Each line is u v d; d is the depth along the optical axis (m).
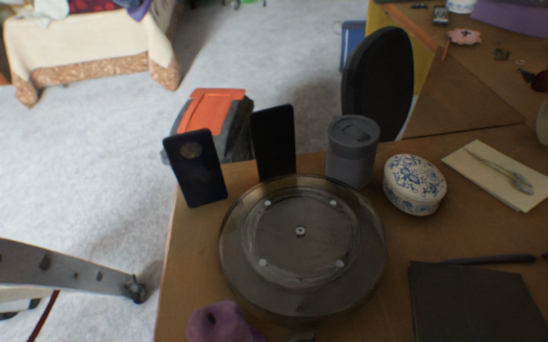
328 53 2.646
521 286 0.441
